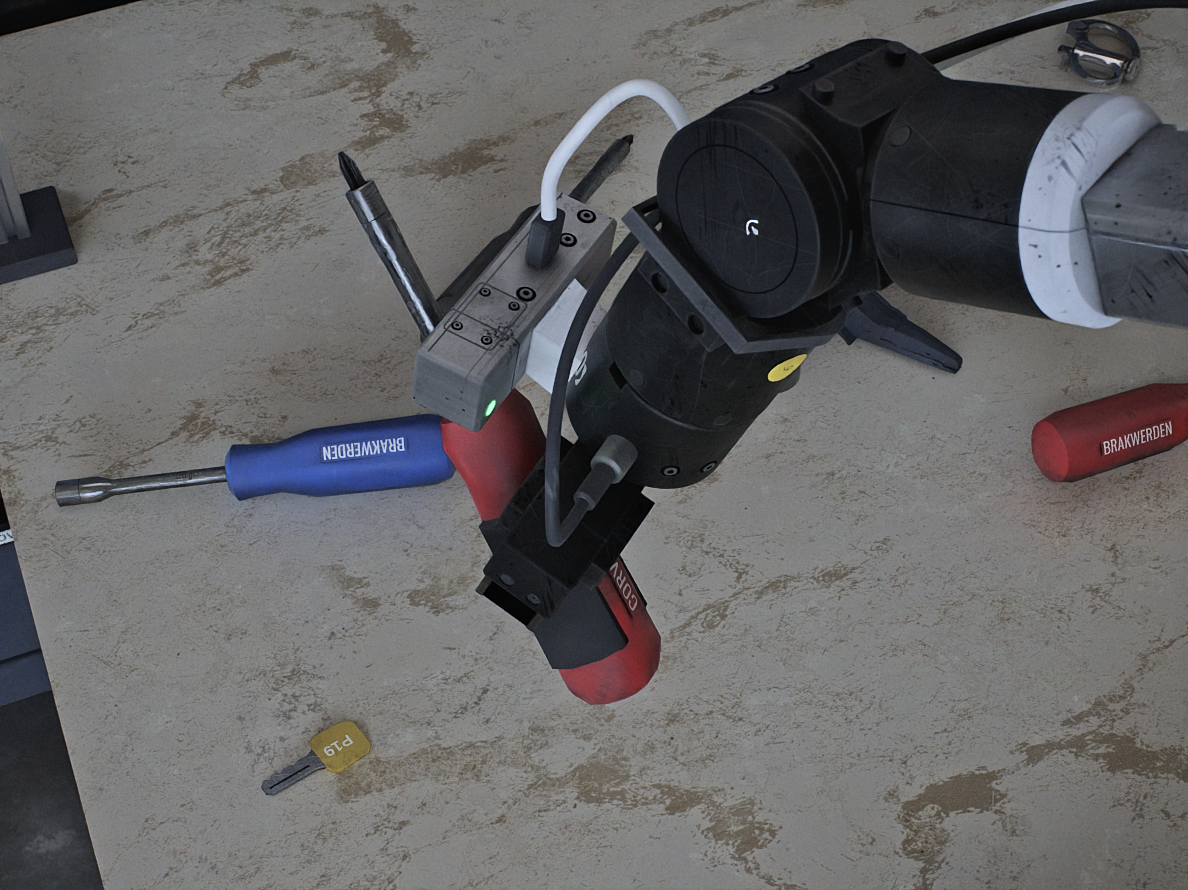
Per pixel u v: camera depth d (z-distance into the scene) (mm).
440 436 1041
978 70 1274
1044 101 542
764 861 913
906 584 1011
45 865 1945
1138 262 519
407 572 1030
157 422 1106
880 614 1000
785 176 568
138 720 978
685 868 912
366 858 922
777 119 575
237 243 1198
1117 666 973
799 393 1100
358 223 1205
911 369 1108
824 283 584
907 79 589
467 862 919
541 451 761
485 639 1001
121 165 1250
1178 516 1032
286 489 1052
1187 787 928
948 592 1007
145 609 1022
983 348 1116
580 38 1313
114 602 1026
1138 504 1039
